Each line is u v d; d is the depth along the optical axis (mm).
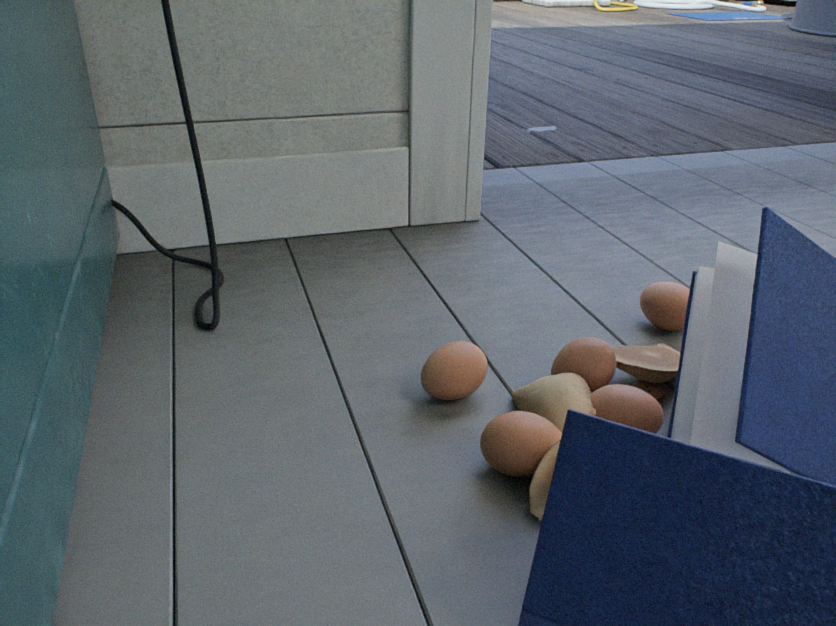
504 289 734
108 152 758
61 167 497
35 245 396
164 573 404
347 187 841
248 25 740
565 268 782
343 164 827
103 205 674
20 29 428
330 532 433
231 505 452
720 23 3091
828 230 894
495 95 1635
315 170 821
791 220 923
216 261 673
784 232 447
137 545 422
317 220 849
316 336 644
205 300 705
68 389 430
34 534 324
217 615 379
